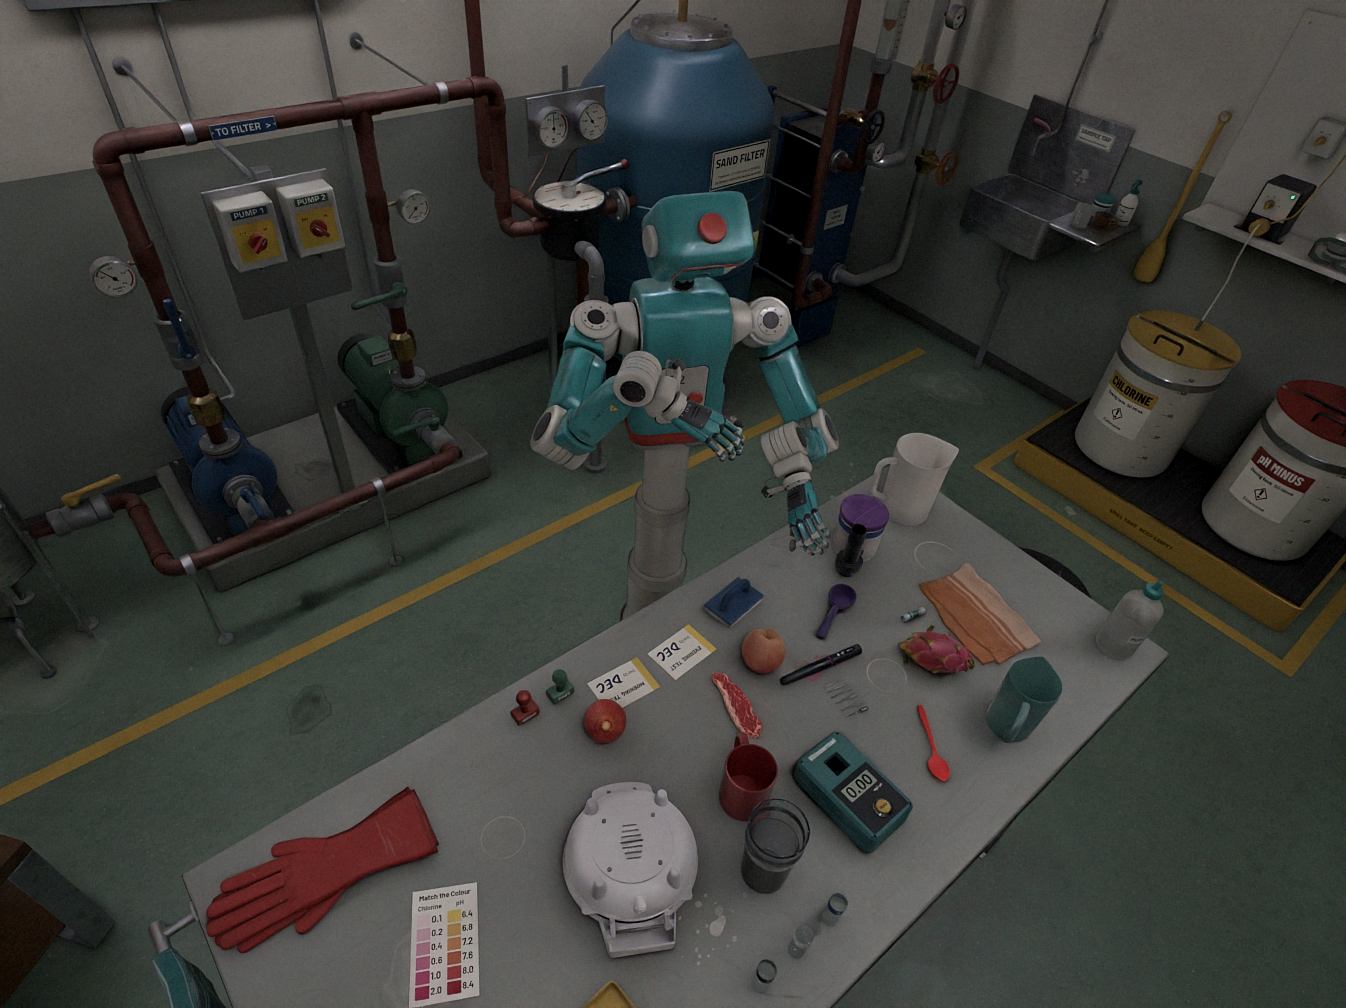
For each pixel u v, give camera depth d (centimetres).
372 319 309.0
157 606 254.7
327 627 254.2
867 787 127.0
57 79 210.8
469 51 266.9
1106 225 309.5
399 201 226.9
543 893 117.1
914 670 150.8
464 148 293.0
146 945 186.5
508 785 128.6
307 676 240.9
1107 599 288.4
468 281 326.8
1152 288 321.8
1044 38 315.4
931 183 378.7
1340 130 254.8
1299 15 256.0
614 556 285.3
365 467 290.5
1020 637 157.8
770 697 144.2
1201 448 332.0
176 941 187.5
